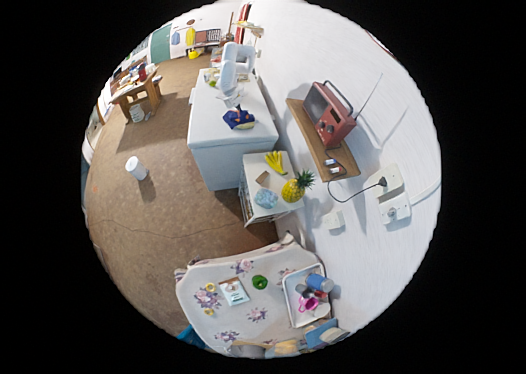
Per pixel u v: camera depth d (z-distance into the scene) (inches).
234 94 27.78
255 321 19.49
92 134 52.62
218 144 32.43
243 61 60.04
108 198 45.35
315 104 17.45
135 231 45.22
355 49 10.78
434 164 5.03
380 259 13.13
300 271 25.70
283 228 51.84
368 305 11.28
